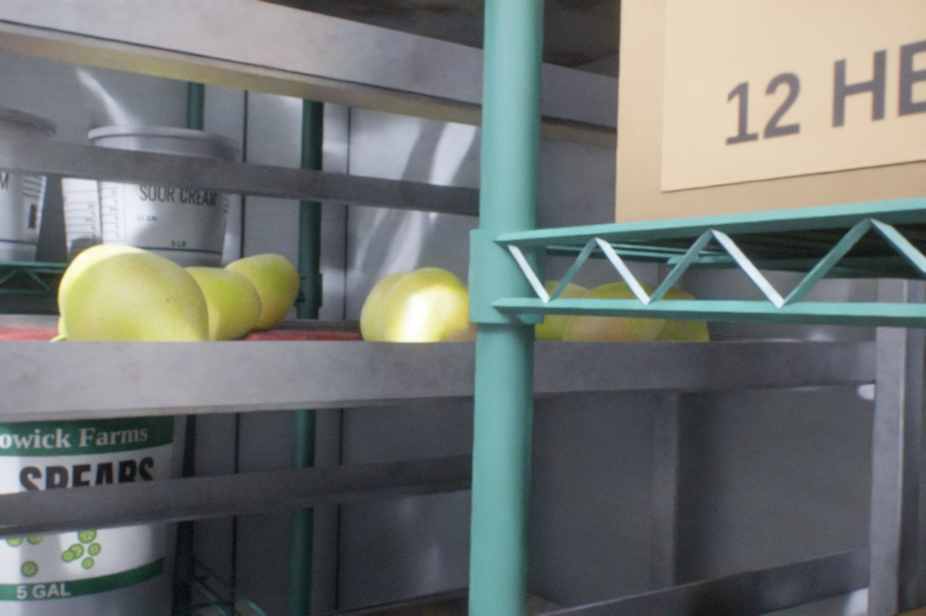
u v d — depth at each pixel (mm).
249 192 863
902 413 658
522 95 371
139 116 1366
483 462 373
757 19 297
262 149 1474
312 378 425
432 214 1327
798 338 806
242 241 1455
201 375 396
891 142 257
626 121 348
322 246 1535
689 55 321
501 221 371
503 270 367
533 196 375
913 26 252
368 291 1489
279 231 1492
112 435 980
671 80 328
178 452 1079
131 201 985
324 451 1544
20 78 1276
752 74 298
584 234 321
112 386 376
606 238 314
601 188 1025
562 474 1071
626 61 348
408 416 1373
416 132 1370
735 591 592
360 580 1492
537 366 498
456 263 1271
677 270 287
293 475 922
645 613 547
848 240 237
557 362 506
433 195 1007
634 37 345
